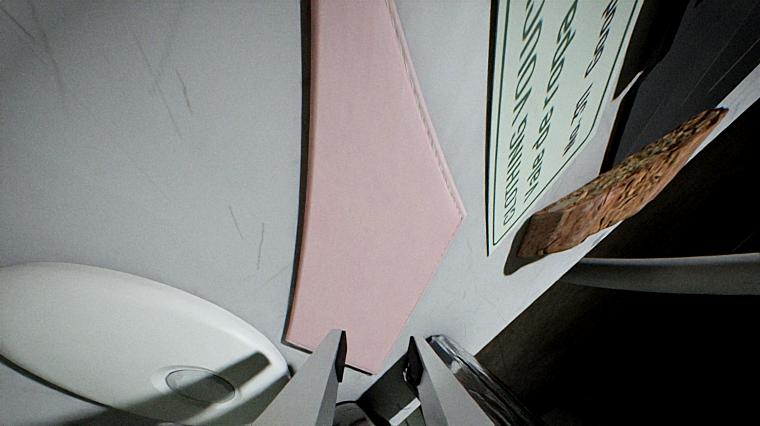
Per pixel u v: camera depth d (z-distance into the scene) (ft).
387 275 0.472
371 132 0.345
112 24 0.288
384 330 0.573
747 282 0.718
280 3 0.301
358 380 0.709
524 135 0.444
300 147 0.345
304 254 0.395
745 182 4.841
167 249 0.367
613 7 0.416
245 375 0.467
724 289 0.741
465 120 0.399
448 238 0.474
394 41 0.322
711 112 0.550
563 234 0.537
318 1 0.294
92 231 0.348
